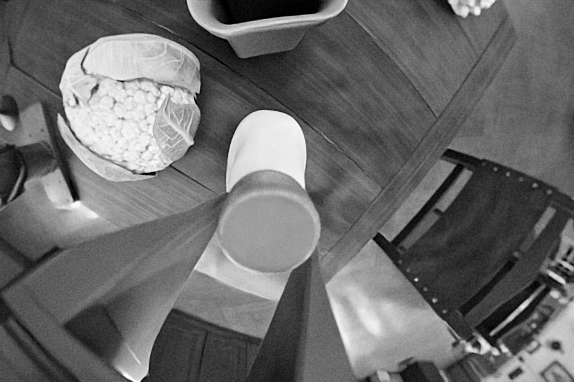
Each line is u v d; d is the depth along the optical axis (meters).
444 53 0.243
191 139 0.218
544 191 0.279
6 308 0.560
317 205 0.345
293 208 0.065
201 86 0.241
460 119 0.299
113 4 0.162
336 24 0.220
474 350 0.291
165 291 0.067
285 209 0.064
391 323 1.997
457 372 4.085
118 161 0.172
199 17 0.108
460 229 0.449
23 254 1.062
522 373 2.631
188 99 0.194
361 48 0.238
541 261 0.251
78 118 0.129
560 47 0.738
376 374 2.739
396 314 1.916
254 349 1.610
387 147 0.312
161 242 0.053
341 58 0.244
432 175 1.190
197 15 0.107
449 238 0.466
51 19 0.142
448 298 0.390
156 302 0.063
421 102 0.281
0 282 0.786
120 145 0.156
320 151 0.304
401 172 0.336
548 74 0.869
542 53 0.787
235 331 1.670
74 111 0.125
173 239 0.058
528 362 2.661
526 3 0.611
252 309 1.546
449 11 0.207
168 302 0.074
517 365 2.855
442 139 0.314
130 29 0.186
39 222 0.974
